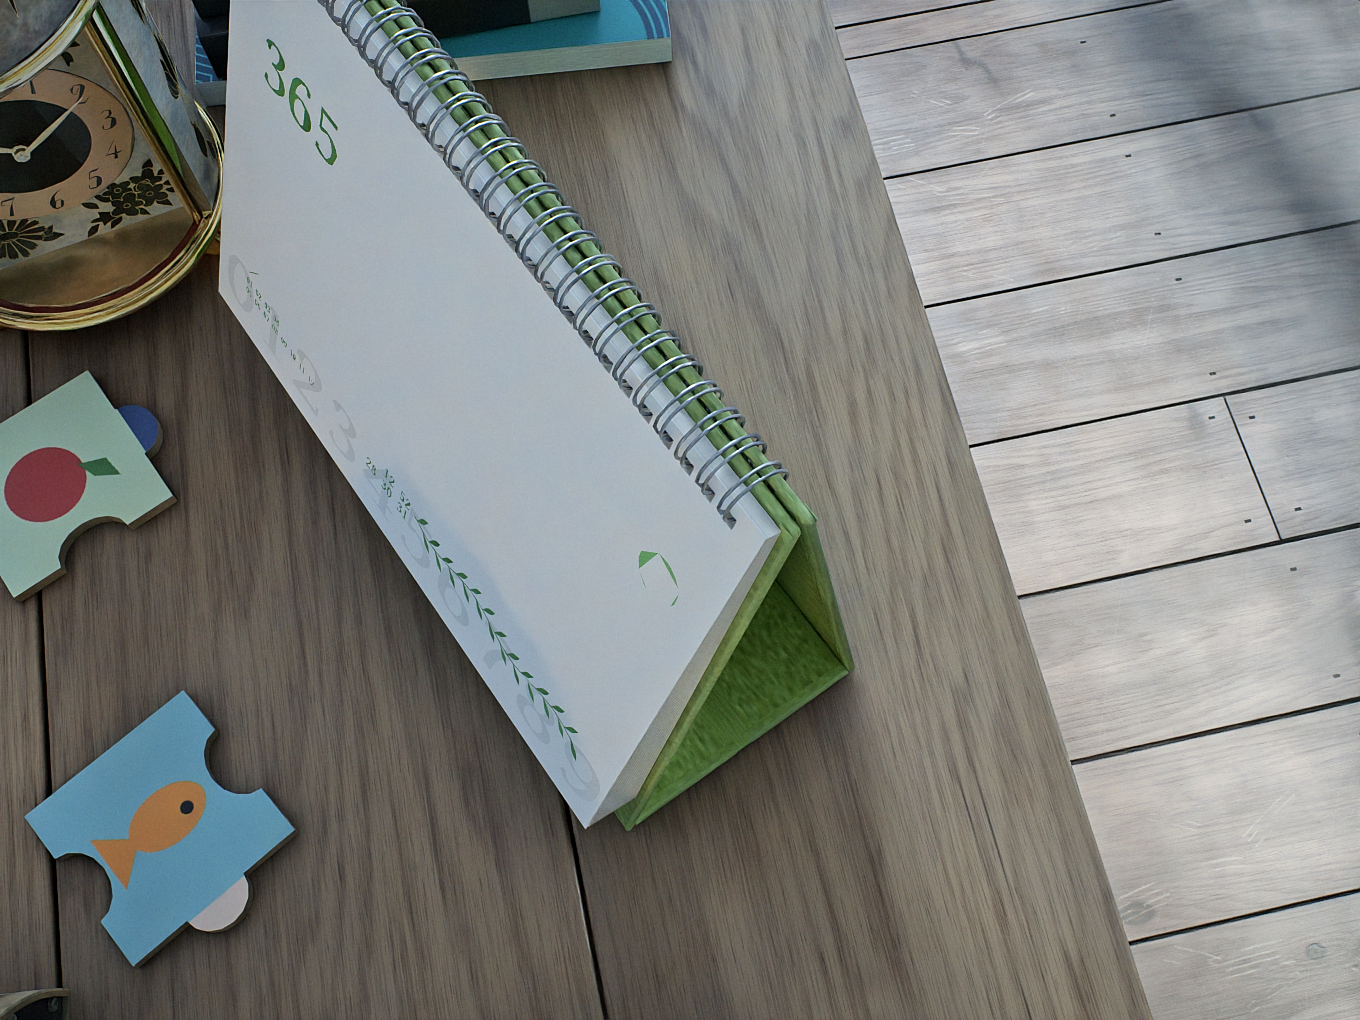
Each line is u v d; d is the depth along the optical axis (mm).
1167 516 1355
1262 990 1196
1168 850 1240
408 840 509
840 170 612
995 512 1358
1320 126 1518
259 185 483
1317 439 1383
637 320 354
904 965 491
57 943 499
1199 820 1249
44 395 576
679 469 348
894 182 1498
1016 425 1392
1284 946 1209
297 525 554
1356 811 1250
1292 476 1368
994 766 516
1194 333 1427
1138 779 1263
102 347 584
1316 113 1524
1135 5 1581
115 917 493
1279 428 1387
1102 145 1512
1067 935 494
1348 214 1477
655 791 510
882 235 600
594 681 428
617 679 416
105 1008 489
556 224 364
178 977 492
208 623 540
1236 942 1210
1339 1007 1190
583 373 366
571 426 381
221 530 554
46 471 557
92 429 563
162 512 557
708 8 645
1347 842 1240
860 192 608
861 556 547
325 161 436
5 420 565
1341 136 1513
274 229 487
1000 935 494
